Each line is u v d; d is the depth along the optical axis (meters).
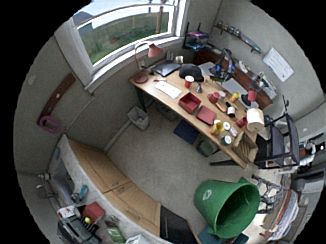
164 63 0.962
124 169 1.346
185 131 1.576
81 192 0.402
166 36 0.771
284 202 0.886
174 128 1.582
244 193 0.868
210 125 0.801
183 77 0.905
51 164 0.415
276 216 0.840
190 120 0.807
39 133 0.238
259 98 1.282
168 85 0.877
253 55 0.923
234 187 0.712
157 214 0.806
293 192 0.873
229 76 0.777
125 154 1.406
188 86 0.883
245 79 1.236
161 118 1.608
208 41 1.303
